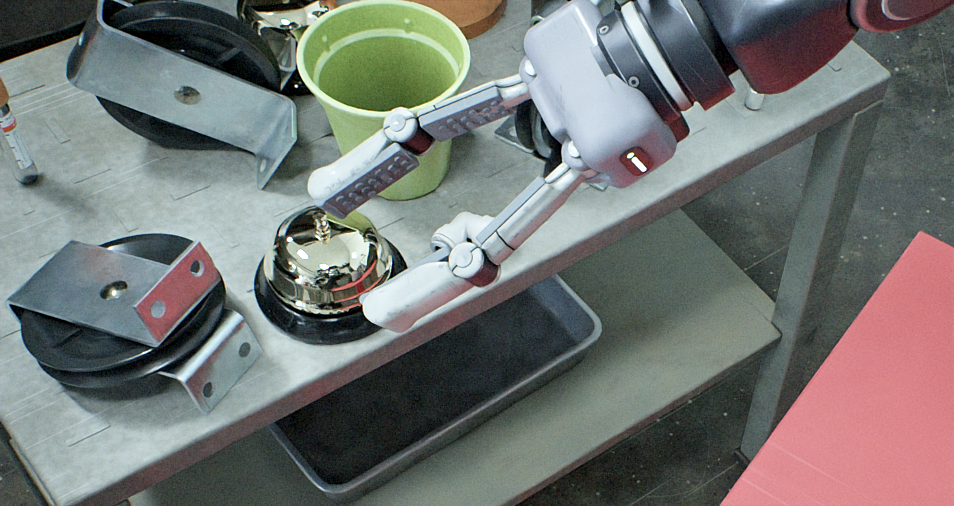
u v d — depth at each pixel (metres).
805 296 1.084
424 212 0.810
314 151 0.830
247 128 0.804
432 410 1.059
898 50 1.685
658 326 1.131
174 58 0.754
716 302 1.151
